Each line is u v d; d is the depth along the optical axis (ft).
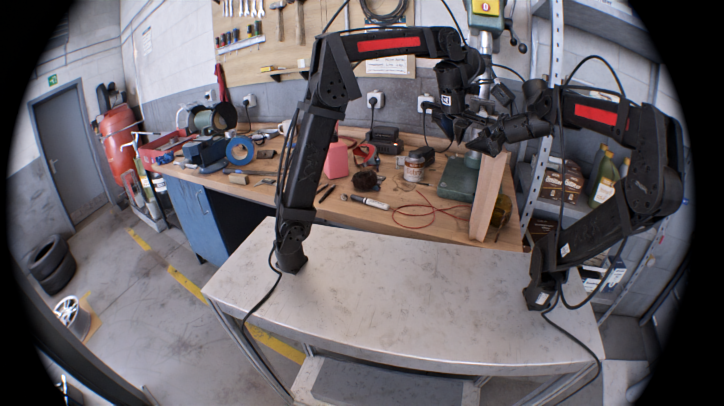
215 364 3.760
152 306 4.728
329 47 1.092
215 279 1.677
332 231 2.133
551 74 1.777
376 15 3.174
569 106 0.921
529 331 1.170
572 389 2.564
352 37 1.147
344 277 1.699
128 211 8.699
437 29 1.253
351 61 1.220
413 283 1.618
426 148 3.489
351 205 2.682
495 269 1.642
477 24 1.846
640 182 0.469
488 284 1.537
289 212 1.505
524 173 3.094
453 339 1.234
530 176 3.014
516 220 2.305
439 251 1.859
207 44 5.075
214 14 4.447
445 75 1.472
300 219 1.554
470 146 1.710
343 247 1.959
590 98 0.744
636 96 1.856
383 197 2.792
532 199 2.501
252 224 5.205
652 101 1.648
